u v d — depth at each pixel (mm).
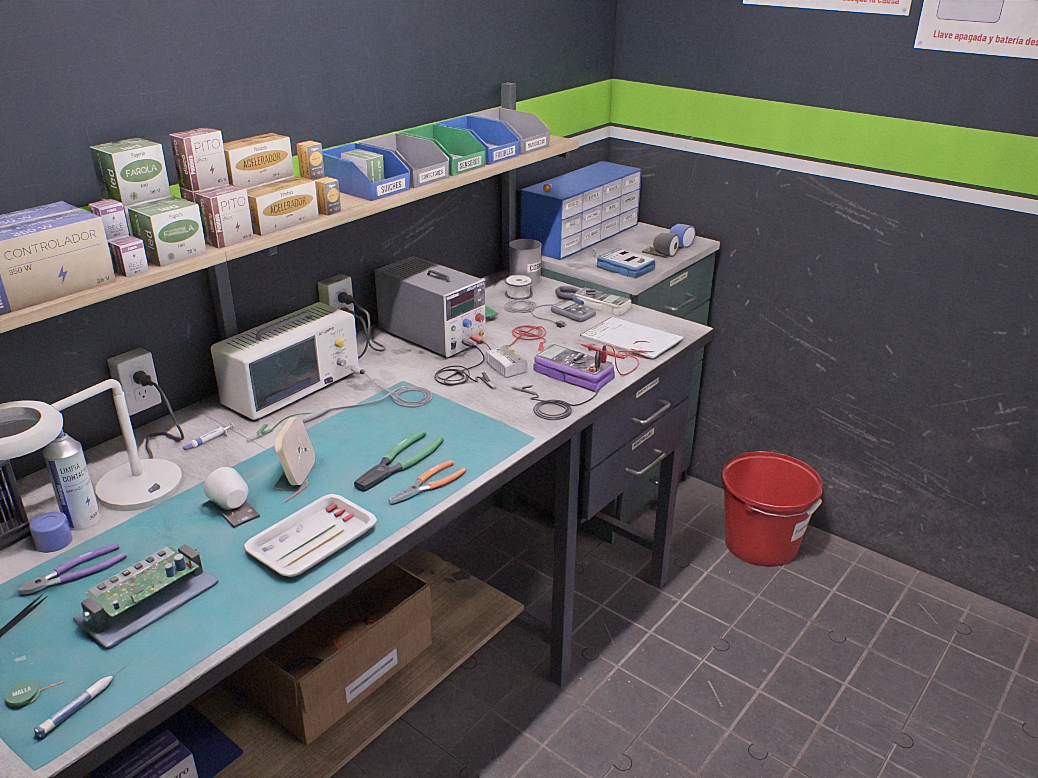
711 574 2759
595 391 1999
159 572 1391
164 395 1757
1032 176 2185
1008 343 2364
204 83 1751
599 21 2676
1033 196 2200
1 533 1514
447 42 2220
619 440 2109
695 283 2719
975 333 2407
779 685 2372
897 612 2617
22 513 1528
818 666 2432
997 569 2619
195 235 1567
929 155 2314
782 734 2234
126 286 1481
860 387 2677
